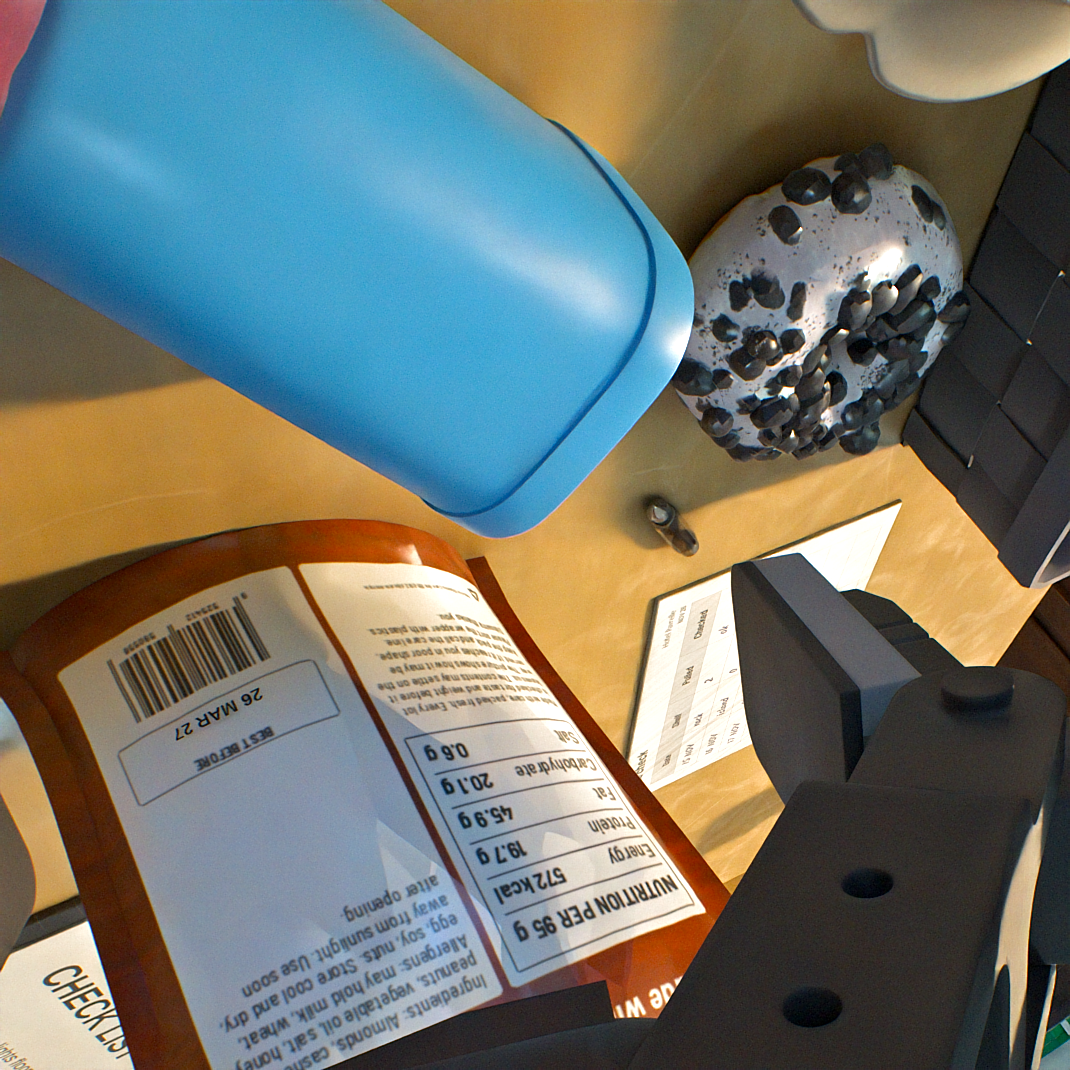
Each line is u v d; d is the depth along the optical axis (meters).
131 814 0.227
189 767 0.230
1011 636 0.633
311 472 0.254
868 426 0.309
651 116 0.228
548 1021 0.059
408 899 0.229
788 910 0.053
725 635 0.429
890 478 0.406
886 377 0.294
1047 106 0.284
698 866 0.280
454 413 0.180
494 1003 0.229
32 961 0.341
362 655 0.248
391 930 0.225
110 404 0.213
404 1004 0.221
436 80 0.156
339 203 0.147
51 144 0.126
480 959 0.230
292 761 0.232
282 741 0.233
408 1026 0.220
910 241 0.257
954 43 0.162
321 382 0.166
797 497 0.381
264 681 0.238
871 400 0.296
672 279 0.190
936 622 0.549
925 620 0.539
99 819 0.231
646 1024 0.057
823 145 0.260
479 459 0.190
